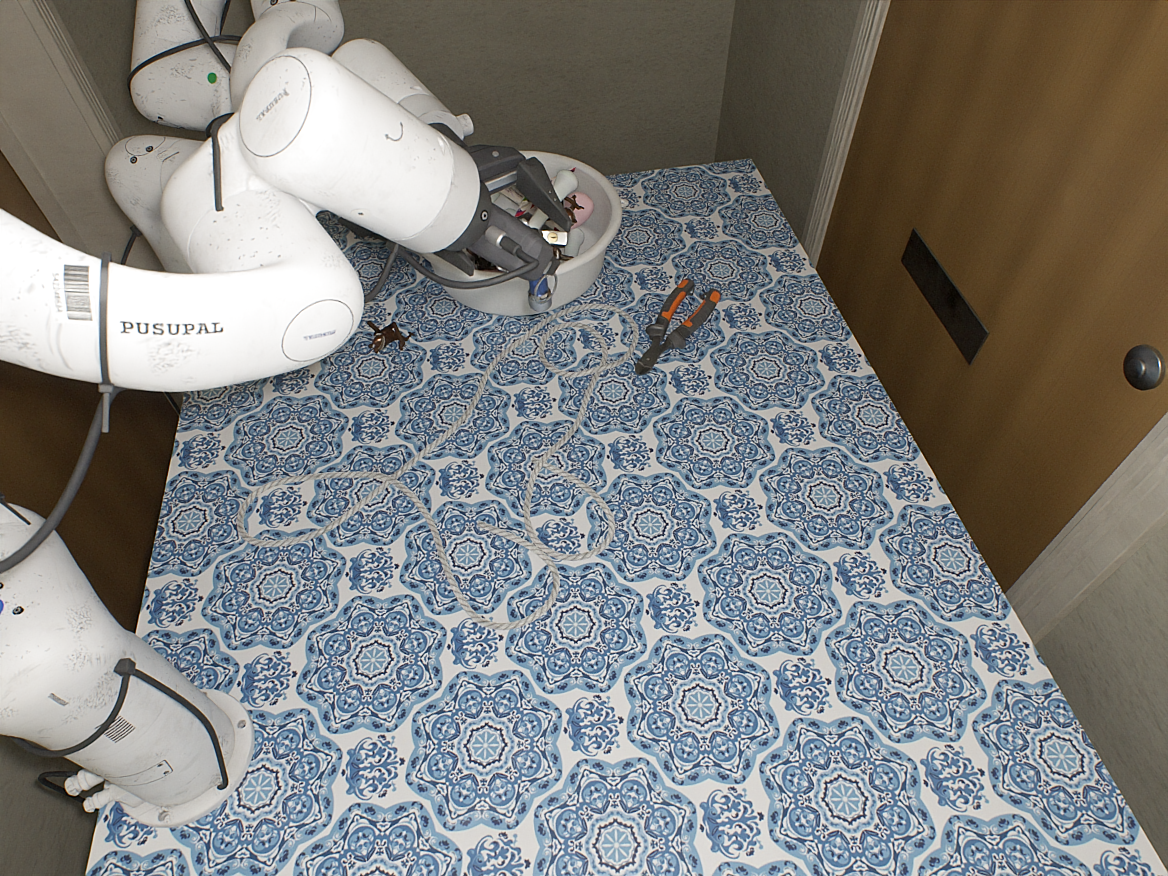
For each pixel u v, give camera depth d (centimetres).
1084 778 72.0
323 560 88.1
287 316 39.6
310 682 79.1
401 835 70.0
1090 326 93.9
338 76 39.7
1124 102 85.0
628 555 87.7
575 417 100.8
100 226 151.6
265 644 81.8
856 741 74.4
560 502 92.4
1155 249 83.4
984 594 83.8
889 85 131.9
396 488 94.2
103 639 53.1
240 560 88.3
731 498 92.3
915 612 82.6
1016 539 113.5
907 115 127.5
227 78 83.0
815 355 107.1
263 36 69.4
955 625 81.6
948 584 84.7
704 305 110.1
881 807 70.7
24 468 131.4
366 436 99.5
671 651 80.4
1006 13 101.5
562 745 74.6
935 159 121.3
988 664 78.9
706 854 68.5
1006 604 83.0
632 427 99.6
